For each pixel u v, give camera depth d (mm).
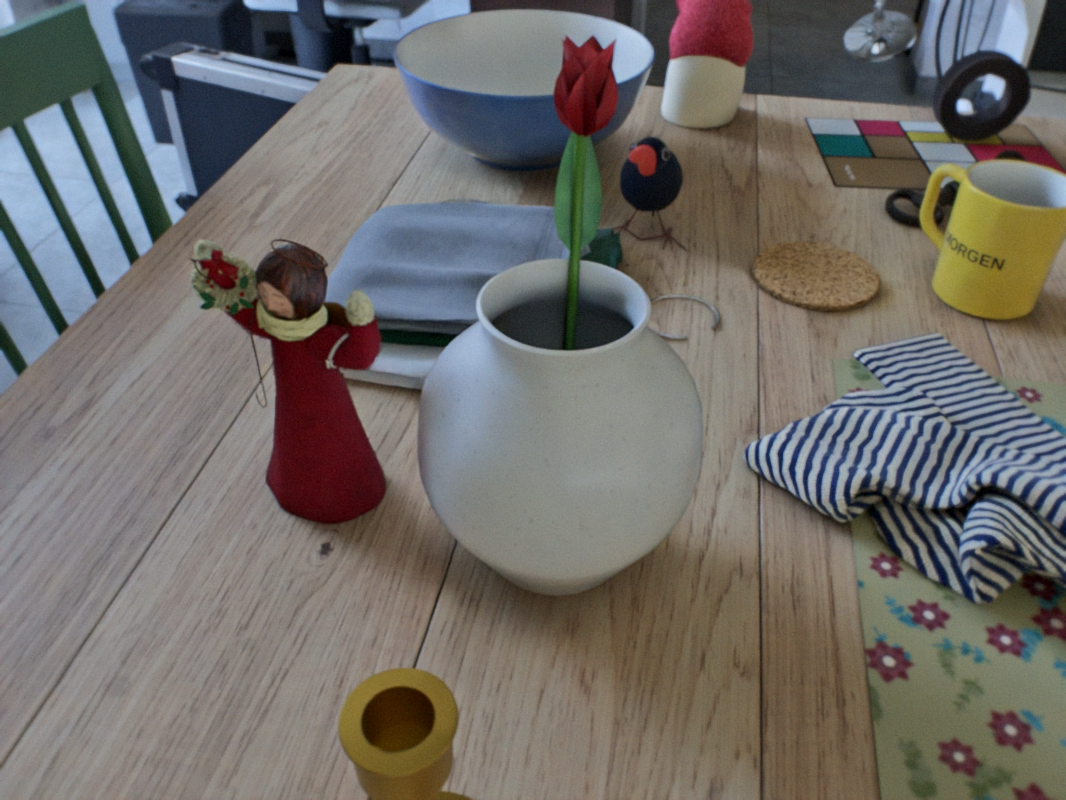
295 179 876
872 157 918
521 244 723
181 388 626
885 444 553
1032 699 439
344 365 466
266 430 592
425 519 532
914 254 770
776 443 548
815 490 519
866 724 430
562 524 407
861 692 443
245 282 463
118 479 556
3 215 839
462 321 632
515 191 857
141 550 512
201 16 2453
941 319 694
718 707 437
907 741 422
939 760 414
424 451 439
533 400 401
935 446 554
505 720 431
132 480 556
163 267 749
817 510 538
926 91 3044
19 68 839
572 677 450
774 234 796
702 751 419
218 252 451
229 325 685
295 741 422
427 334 647
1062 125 987
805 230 801
